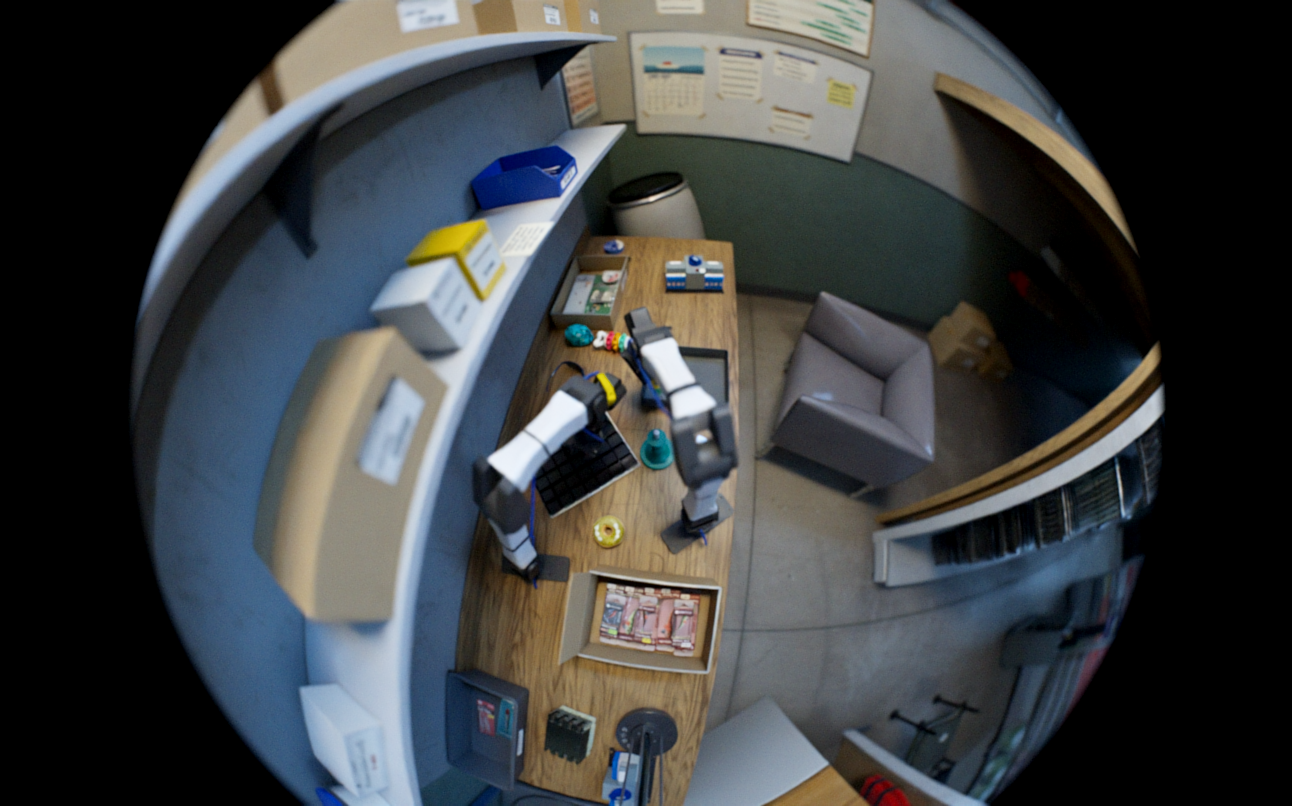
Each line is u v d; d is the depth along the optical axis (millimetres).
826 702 1080
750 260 2012
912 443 979
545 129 737
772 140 1185
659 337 583
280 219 148
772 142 1195
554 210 530
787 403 1407
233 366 138
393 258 394
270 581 168
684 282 1143
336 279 289
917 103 612
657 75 945
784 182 1414
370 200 297
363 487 222
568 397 553
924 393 1079
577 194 1135
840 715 1017
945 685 896
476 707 575
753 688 1191
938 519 966
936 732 516
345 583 180
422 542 291
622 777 431
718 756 832
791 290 2169
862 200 1342
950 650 1021
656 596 698
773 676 1209
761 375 1979
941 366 1935
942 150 776
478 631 693
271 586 167
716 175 1476
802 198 1476
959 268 1420
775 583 1440
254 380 177
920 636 1139
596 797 438
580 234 1266
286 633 162
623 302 1168
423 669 459
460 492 690
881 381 1403
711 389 980
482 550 774
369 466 231
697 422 476
